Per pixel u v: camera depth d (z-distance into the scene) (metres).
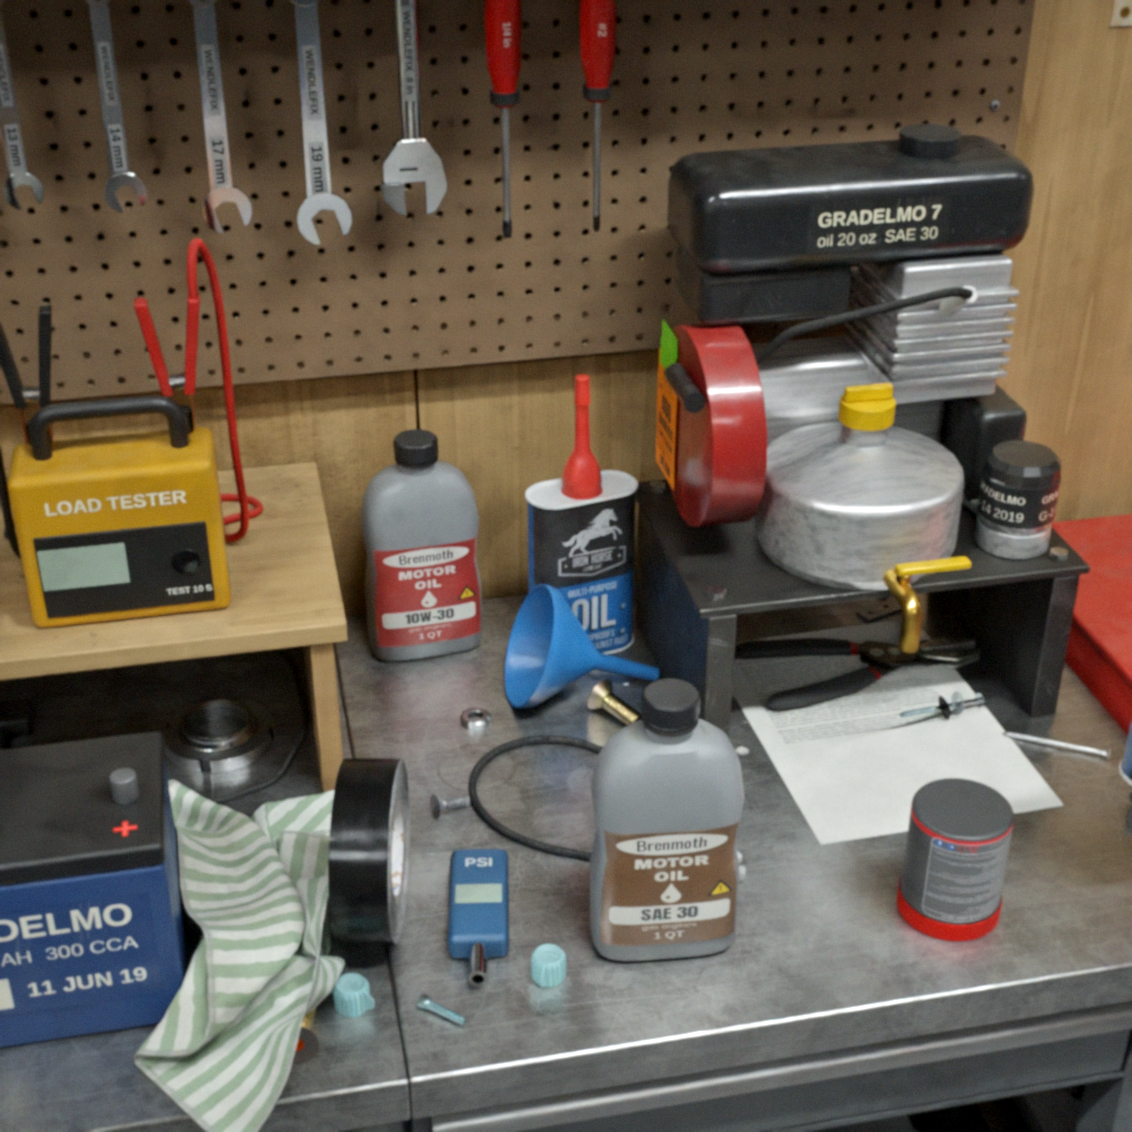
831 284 1.366
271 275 1.415
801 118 1.443
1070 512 1.749
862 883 1.282
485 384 1.539
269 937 1.159
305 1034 1.118
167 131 1.338
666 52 1.390
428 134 1.383
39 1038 1.140
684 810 1.139
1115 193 1.575
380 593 1.507
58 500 1.228
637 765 1.124
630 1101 1.185
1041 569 1.396
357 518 1.580
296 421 1.518
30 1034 1.136
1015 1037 1.237
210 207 1.331
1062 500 1.740
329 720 1.340
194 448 1.258
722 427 1.323
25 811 1.111
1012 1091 1.315
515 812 1.358
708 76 1.407
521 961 1.210
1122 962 1.208
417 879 1.288
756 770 1.406
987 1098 1.312
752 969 1.203
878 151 1.365
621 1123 1.239
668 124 1.421
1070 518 1.753
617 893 1.172
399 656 1.542
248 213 1.340
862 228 1.330
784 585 1.374
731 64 1.406
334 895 1.153
